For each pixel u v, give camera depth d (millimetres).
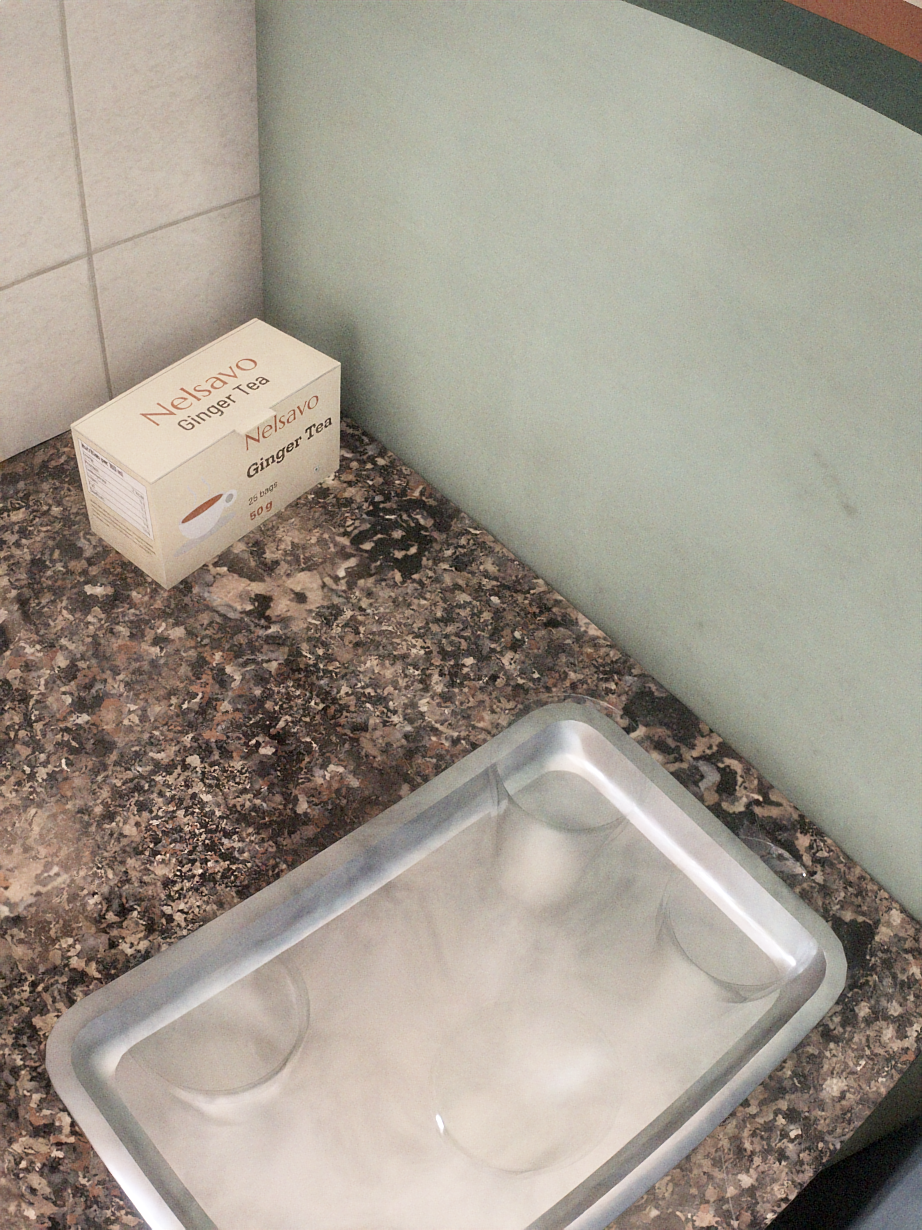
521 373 515
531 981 426
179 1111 385
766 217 350
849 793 449
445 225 505
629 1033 408
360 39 480
